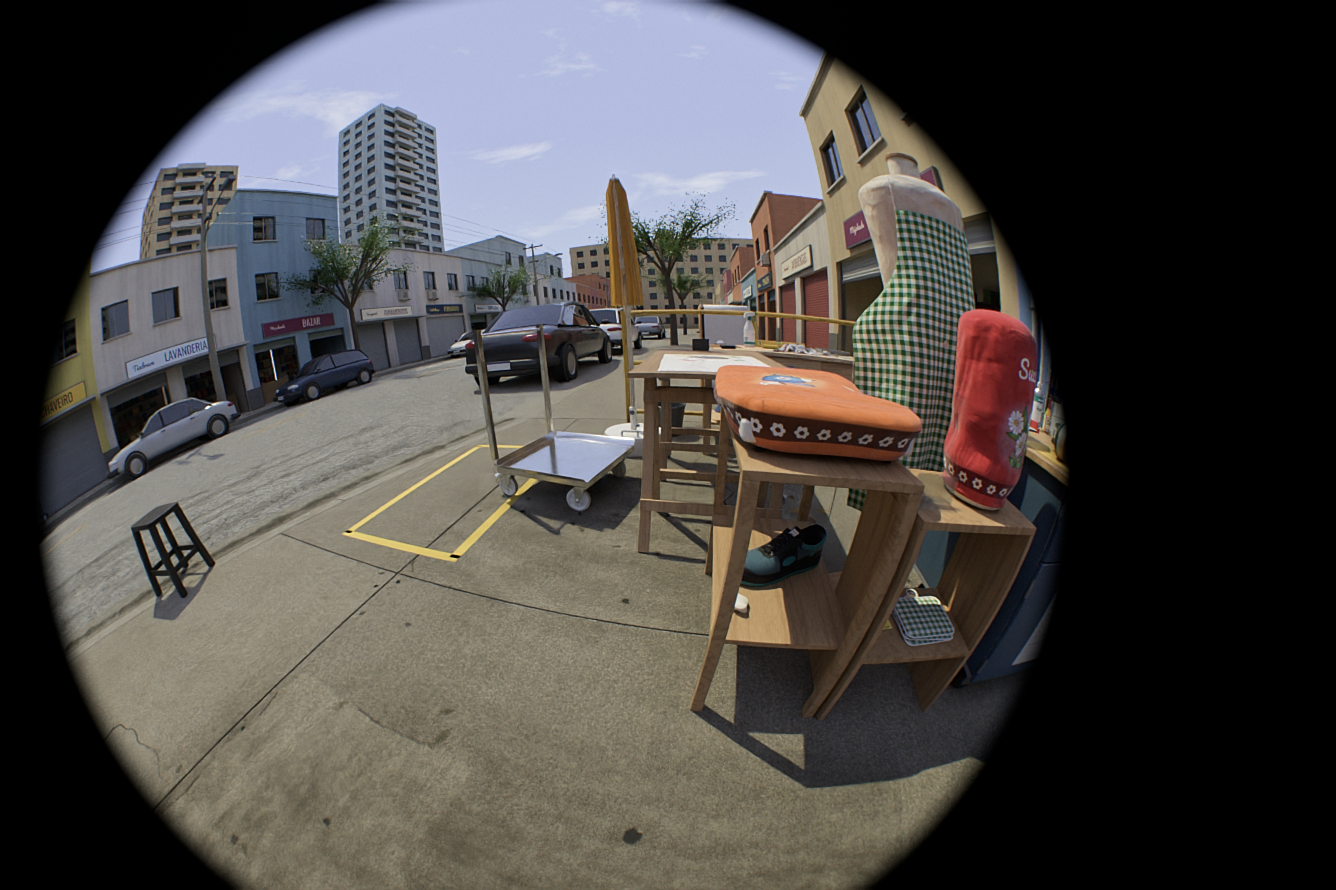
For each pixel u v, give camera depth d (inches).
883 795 14.47
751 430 20.95
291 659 38.61
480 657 40.32
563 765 26.96
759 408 19.68
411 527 71.80
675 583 49.14
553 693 34.93
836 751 21.16
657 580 50.30
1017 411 9.80
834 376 29.00
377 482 98.04
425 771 26.32
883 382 24.77
